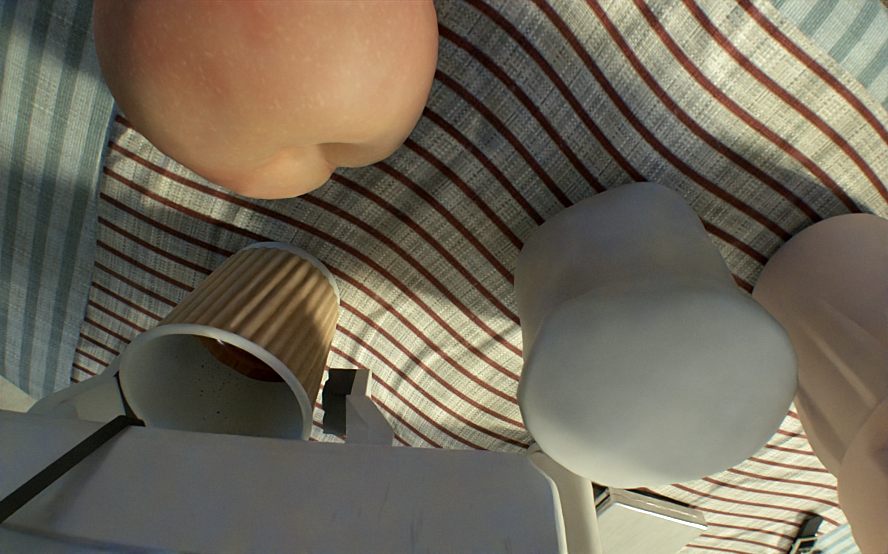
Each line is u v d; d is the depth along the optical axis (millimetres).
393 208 190
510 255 198
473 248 197
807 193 177
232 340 142
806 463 253
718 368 125
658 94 164
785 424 235
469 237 195
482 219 191
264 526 113
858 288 146
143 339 145
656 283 121
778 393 130
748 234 188
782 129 166
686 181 179
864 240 158
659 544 271
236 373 202
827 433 143
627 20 152
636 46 156
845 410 136
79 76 170
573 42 157
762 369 125
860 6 146
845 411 135
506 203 187
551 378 129
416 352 226
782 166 173
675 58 157
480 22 156
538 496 127
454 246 197
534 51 159
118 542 105
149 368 167
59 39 163
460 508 122
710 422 135
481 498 126
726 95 162
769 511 275
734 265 195
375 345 225
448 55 161
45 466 120
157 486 119
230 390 196
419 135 175
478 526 118
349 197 189
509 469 135
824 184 175
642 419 135
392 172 183
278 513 117
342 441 259
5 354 245
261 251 190
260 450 133
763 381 127
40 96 174
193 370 188
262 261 183
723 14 149
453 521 119
